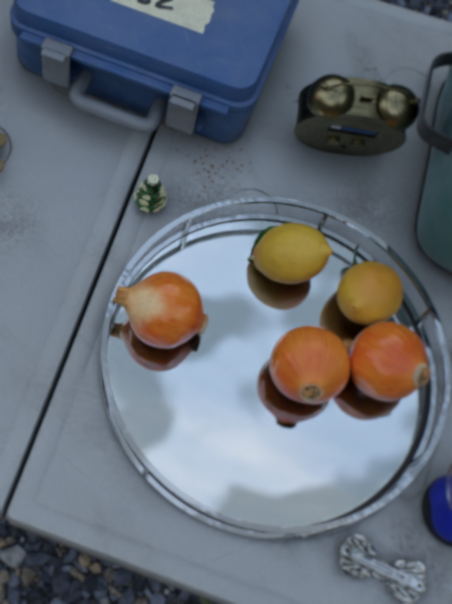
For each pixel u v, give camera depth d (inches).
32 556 66.69
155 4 43.81
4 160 46.03
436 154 43.46
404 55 49.22
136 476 40.12
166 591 66.14
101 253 44.27
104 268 43.98
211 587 38.43
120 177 45.84
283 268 41.65
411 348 39.38
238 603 38.27
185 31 43.27
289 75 48.51
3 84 47.77
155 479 39.96
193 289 40.50
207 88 42.93
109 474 40.12
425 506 39.36
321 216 45.32
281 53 49.04
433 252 42.88
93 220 44.89
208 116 44.76
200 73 42.50
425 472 40.55
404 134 43.33
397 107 41.86
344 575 38.76
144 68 43.54
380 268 41.42
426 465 40.68
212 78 42.42
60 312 42.97
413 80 48.61
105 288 43.50
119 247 44.35
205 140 46.81
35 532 40.04
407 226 45.24
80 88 45.19
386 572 38.39
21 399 41.34
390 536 39.44
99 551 38.93
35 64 46.86
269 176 46.11
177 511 39.59
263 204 45.49
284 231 41.91
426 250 43.38
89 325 42.76
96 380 41.75
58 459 40.31
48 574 66.15
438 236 41.83
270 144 46.83
